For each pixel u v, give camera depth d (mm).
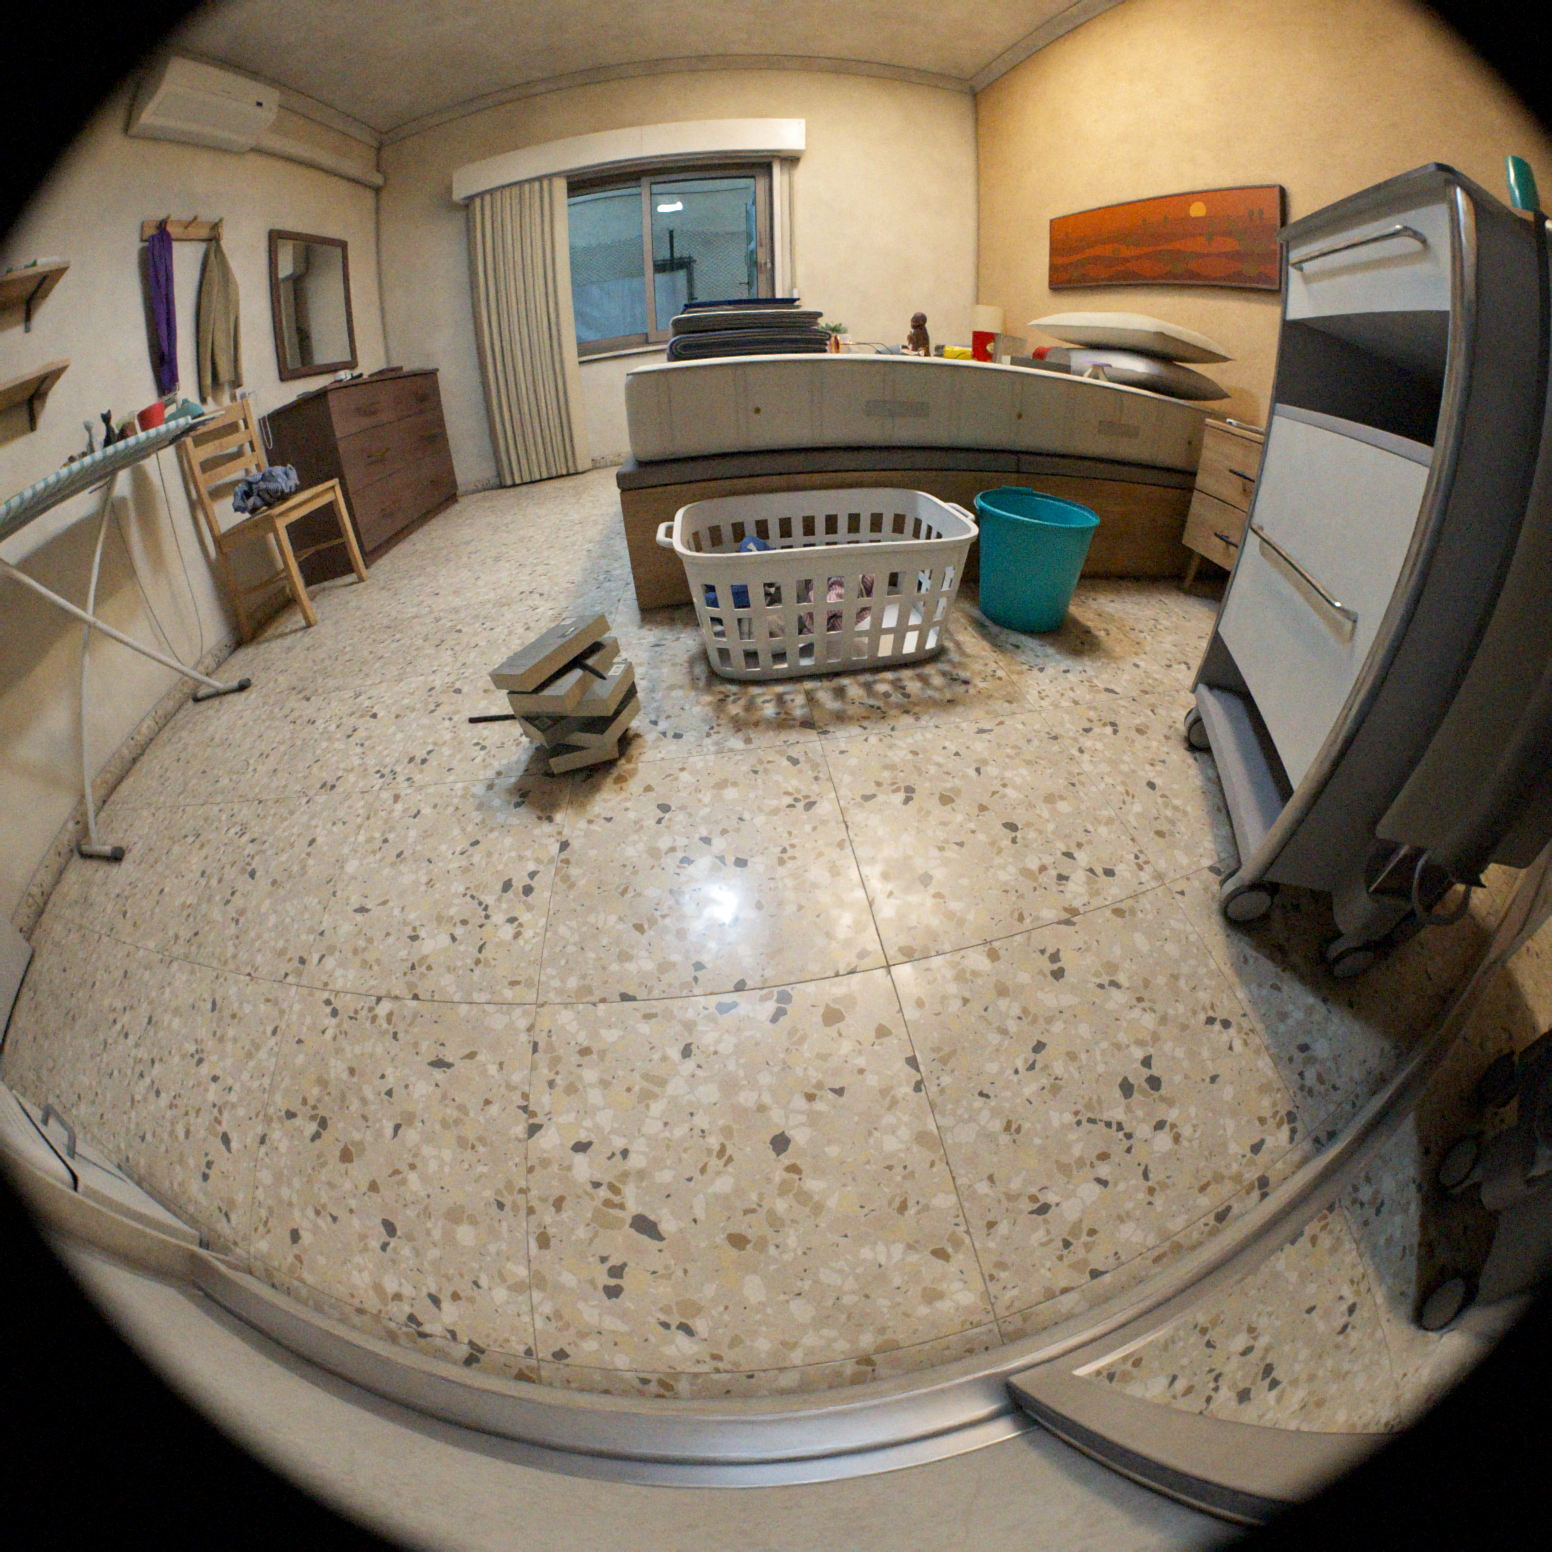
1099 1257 263
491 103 1366
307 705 978
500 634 1209
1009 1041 466
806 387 1044
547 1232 294
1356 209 180
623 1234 306
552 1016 486
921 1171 365
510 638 1188
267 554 1485
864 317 2745
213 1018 348
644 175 2011
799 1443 116
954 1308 250
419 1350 140
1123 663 1056
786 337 1050
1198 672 784
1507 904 357
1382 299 210
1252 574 607
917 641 1017
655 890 634
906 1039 479
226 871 556
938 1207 334
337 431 1472
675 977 539
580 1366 184
